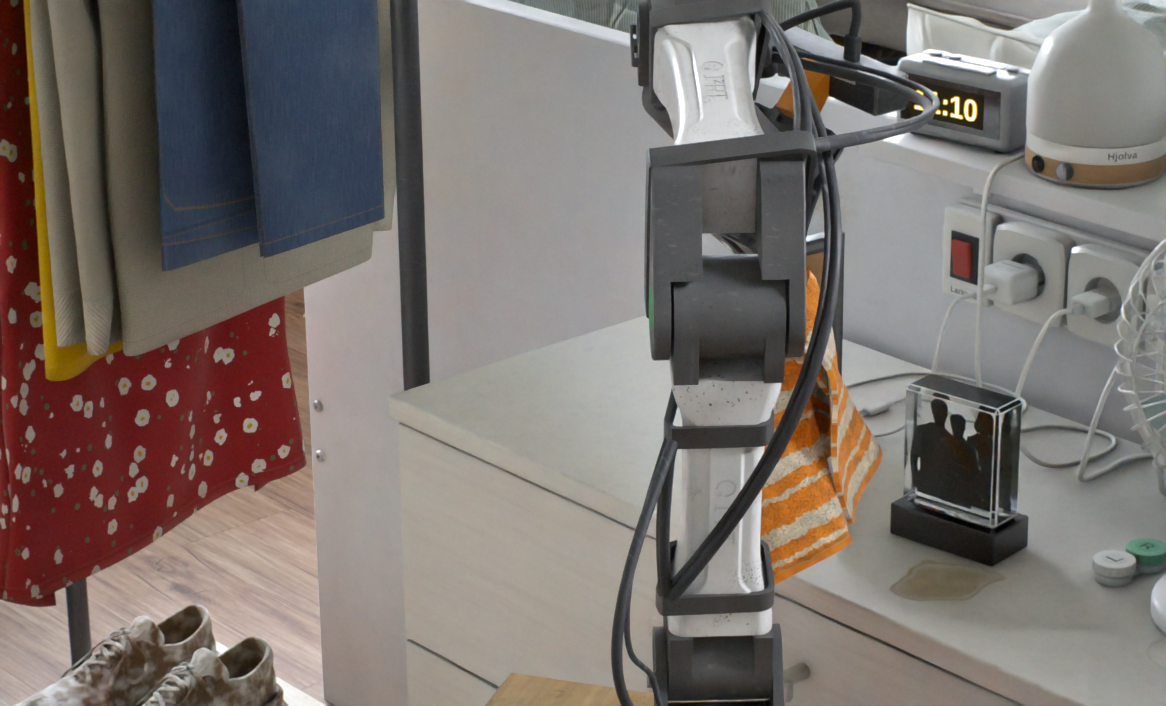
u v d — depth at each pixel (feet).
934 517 7.466
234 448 10.581
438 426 8.402
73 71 8.556
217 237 9.000
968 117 8.077
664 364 8.772
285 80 8.893
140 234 8.925
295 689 10.935
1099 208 7.655
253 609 12.793
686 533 5.910
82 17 8.537
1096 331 8.114
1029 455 7.943
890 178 8.734
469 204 10.387
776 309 5.602
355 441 11.327
